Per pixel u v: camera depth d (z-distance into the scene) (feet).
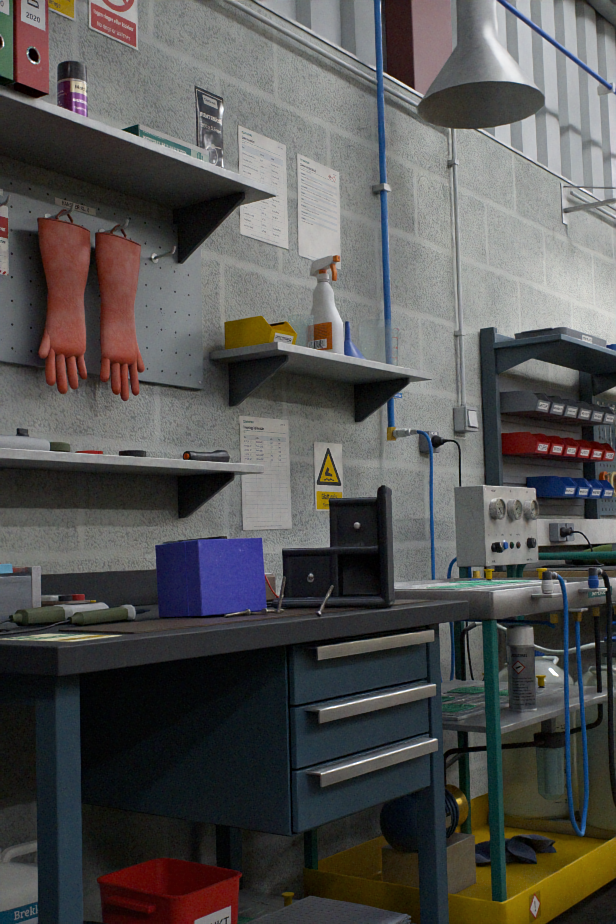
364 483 11.380
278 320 10.417
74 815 5.269
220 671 6.960
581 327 16.038
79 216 8.459
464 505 11.353
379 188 11.786
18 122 7.363
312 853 9.061
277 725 6.689
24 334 7.973
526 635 8.992
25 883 6.655
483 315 13.668
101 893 6.507
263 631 6.198
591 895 10.660
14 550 7.850
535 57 16.535
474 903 8.177
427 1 13.074
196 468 8.410
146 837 8.676
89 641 5.293
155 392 9.067
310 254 10.875
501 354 13.391
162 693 7.233
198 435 9.444
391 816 9.108
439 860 7.830
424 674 7.825
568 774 8.807
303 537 10.512
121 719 7.435
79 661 5.137
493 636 8.224
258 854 9.715
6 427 7.862
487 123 12.357
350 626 6.862
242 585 6.808
